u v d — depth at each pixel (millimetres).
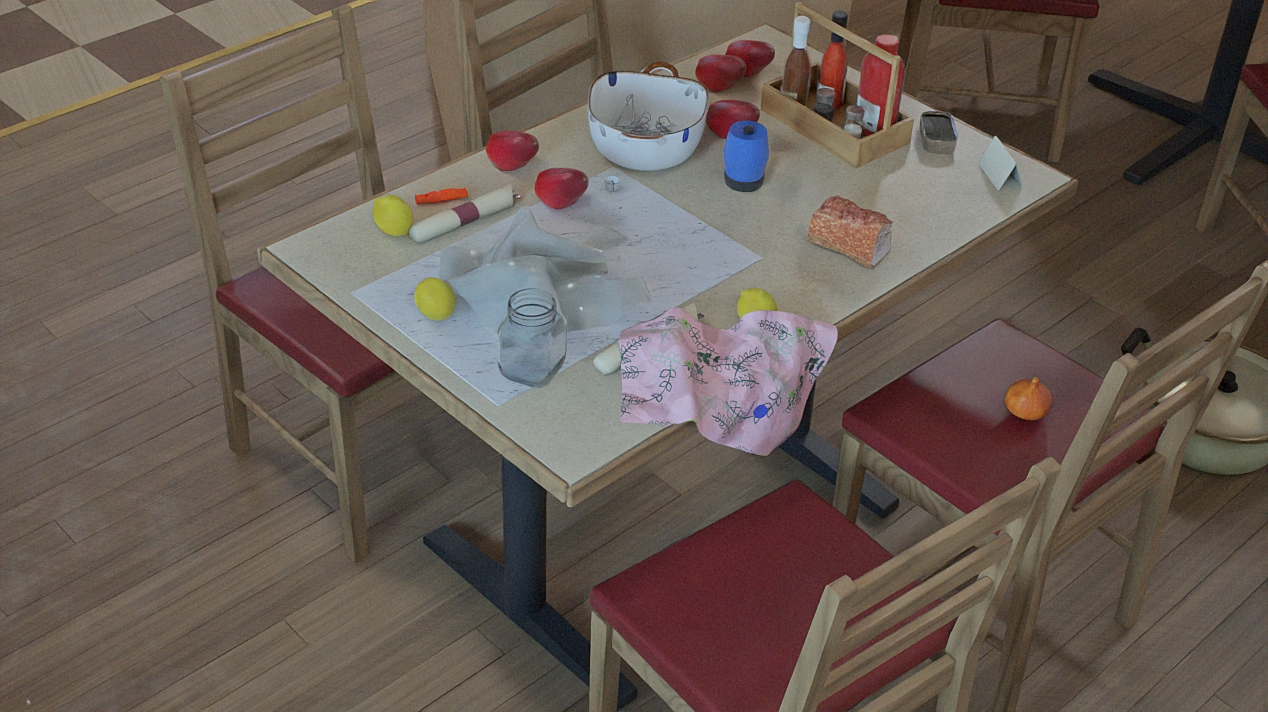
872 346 3791
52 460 3398
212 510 3306
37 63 4614
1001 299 3948
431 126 4441
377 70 4657
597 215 2818
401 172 4266
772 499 2734
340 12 3129
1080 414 2923
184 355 3670
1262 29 5054
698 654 2465
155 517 3284
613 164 2946
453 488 3381
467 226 2782
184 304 3810
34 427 3471
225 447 3448
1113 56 4887
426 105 4525
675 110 3033
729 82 3105
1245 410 3456
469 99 3365
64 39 4721
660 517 3340
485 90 3366
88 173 4206
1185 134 4468
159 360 3654
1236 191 4028
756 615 2529
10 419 3488
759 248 2767
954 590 3219
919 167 2978
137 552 3210
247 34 4785
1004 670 2887
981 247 2824
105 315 3767
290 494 3349
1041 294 3969
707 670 2443
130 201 4117
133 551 3212
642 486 3407
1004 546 2316
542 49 3788
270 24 4836
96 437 3456
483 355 2519
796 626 2516
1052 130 4392
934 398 2943
